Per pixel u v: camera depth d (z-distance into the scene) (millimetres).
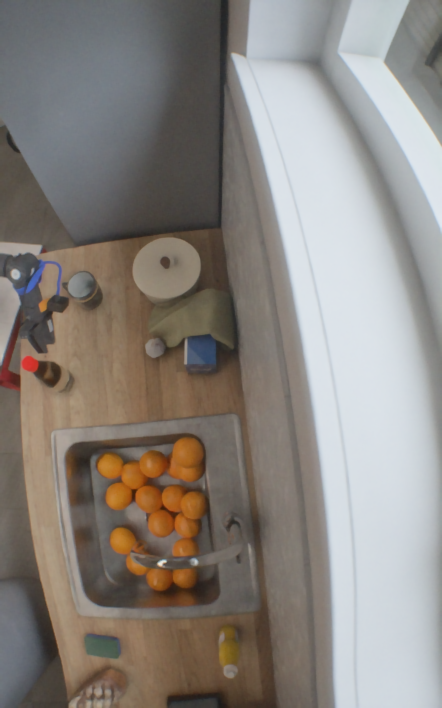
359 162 326
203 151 785
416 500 249
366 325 282
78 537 892
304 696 372
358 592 232
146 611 817
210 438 935
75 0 370
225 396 964
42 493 891
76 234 1035
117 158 763
